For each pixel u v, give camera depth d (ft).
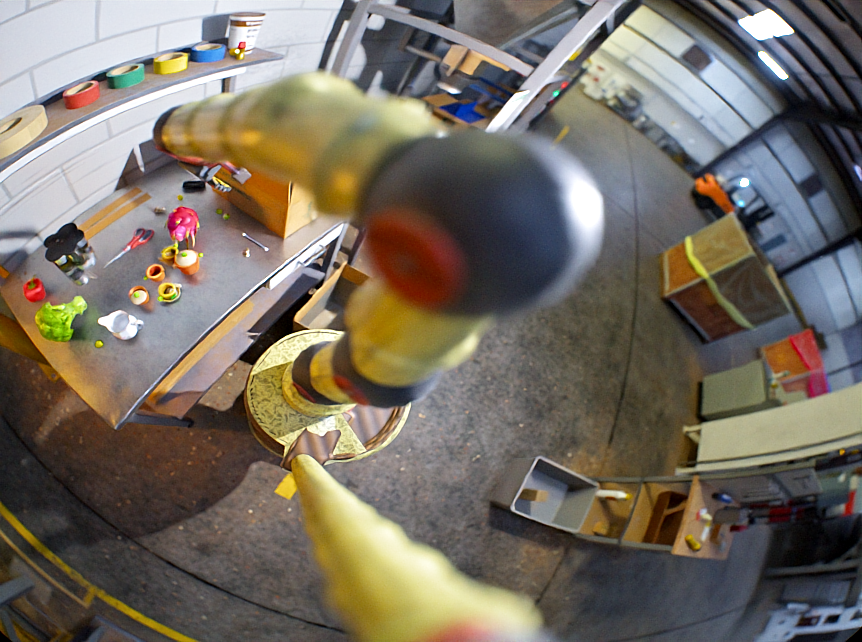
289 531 3.820
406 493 4.845
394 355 0.702
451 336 0.600
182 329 2.480
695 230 20.351
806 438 4.310
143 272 2.510
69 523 2.124
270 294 4.887
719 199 24.130
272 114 0.445
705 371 10.835
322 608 3.183
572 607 4.376
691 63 24.538
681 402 9.106
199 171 1.274
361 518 0.472
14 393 2.585
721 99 26.537
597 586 4.849
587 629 4.034
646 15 21.472
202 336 2.551
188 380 3.788
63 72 0.919
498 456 5.808
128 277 2.418
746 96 23.612
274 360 2.182
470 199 0.329
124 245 2.509
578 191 0.371
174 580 2.512
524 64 2.917
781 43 9.519
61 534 1.896
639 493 4.632
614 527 5.124
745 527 3.392
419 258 0.381
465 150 0.336
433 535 4.587
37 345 1.695
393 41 4.574
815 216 29.259
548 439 6.416
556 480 5.975
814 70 8.906
